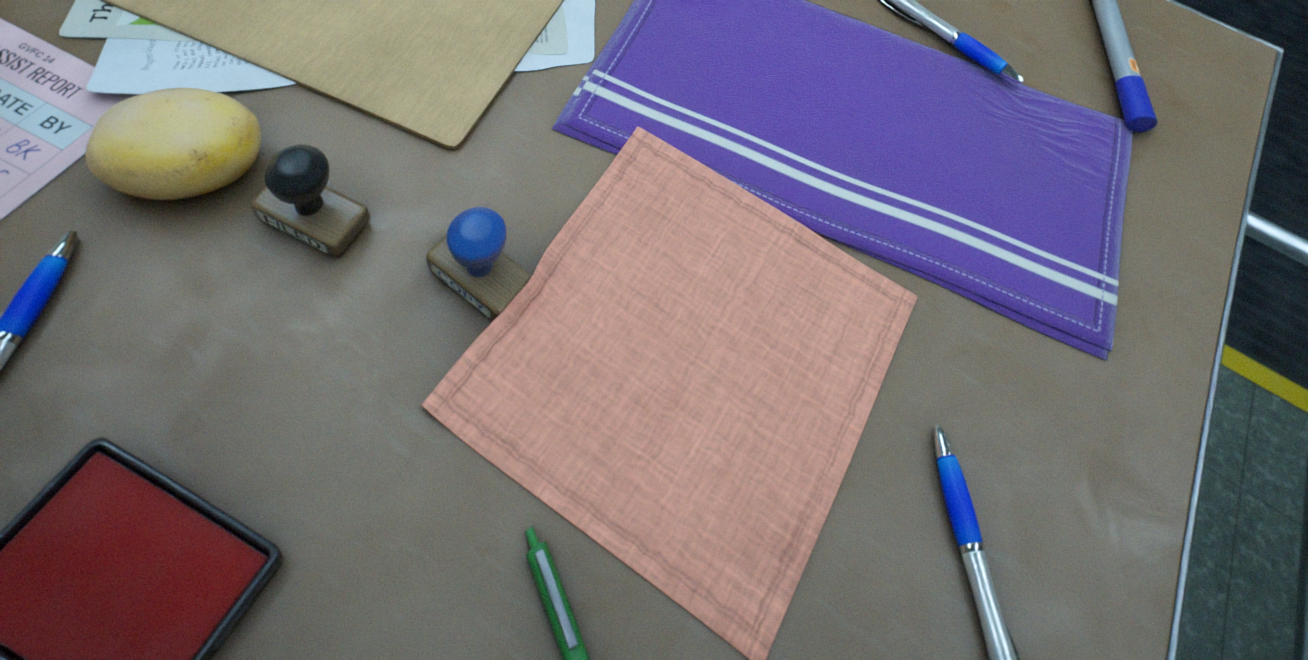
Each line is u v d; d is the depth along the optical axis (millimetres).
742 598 477
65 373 501
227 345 517
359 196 577
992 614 481
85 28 622
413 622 455
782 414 531
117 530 456
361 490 484
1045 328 586
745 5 711
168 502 464
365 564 466
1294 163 1642
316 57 626
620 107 637
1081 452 546
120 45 617
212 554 454
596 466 502
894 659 473
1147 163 676
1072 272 610
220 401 501
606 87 646
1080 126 685
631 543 484
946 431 541
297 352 519
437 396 509
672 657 460
